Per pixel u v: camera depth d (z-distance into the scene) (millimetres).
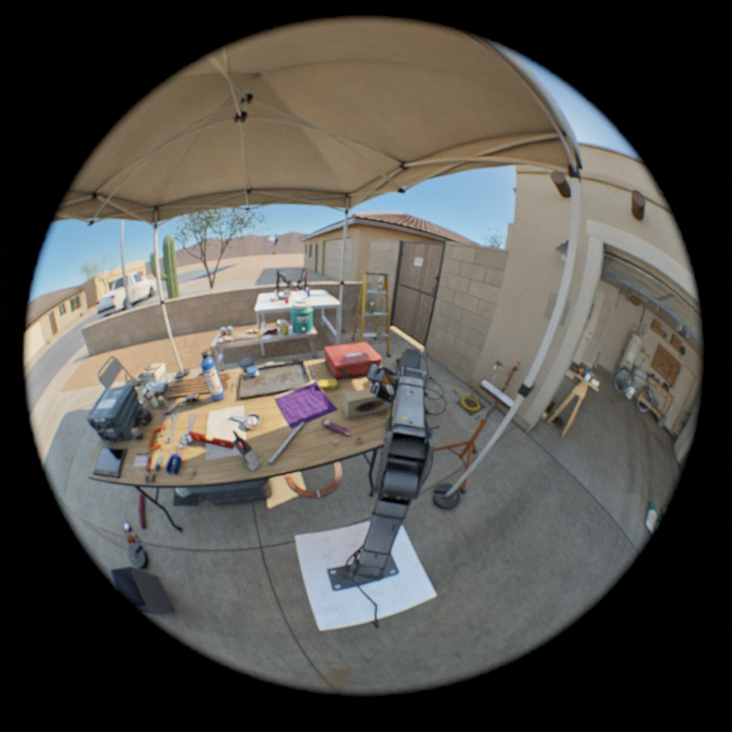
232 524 824
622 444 1116
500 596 407
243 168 1121
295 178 1499
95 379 1338
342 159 1214
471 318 2311
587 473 1028
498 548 744
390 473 296
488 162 560
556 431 1665
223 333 2019
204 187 1146
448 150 714
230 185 1295
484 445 1603
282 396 975
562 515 775
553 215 1034
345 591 280
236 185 1332
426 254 2873
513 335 1809
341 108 586
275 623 313
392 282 3808
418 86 306
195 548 563
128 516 420
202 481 491
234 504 955
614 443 1205
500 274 1811
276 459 659
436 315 2883
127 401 518
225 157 899
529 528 802
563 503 870
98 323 1780
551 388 1433
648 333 1616
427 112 466
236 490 844
